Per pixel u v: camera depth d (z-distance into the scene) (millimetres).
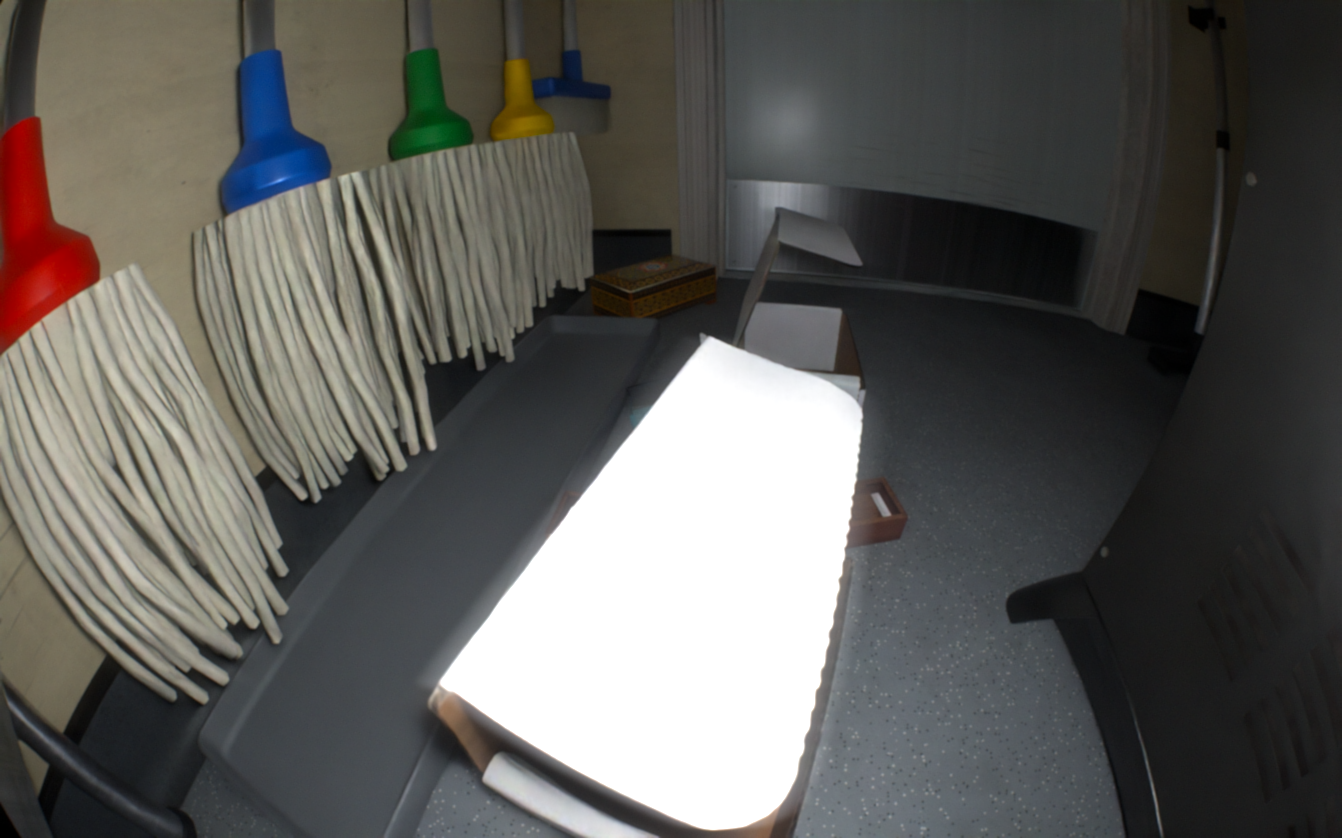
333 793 196
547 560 122
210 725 184
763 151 902
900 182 874
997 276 922
